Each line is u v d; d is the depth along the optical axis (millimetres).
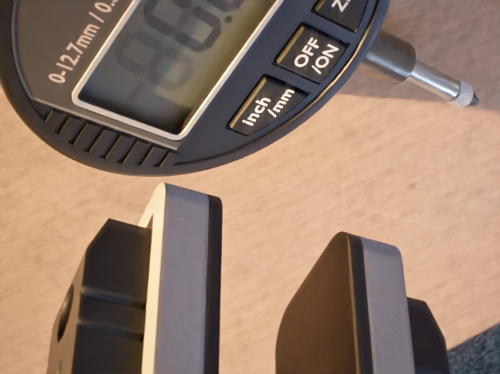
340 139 227
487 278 274
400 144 234
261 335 254
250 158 220
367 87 221
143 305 122
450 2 216
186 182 218
